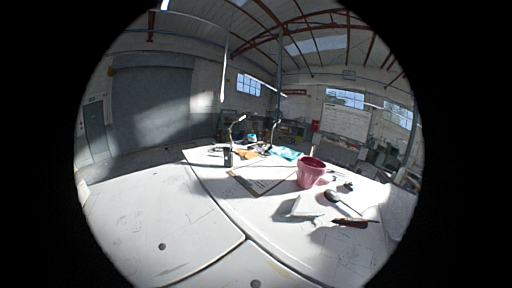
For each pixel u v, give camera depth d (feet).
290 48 9.680
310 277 0.281
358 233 0.459
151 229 0.465
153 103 7.421
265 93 20.644
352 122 4.723
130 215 0.458
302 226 0.739
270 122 24.135
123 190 0.661
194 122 12.278
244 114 18.418
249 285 0.277
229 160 1.687
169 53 5.954
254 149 2.864
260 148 2.999
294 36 6.851
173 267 0.278
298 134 19.761
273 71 18.103
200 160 1.932
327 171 1.823
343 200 0.976
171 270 0.252
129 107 5.365
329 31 3.902
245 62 13.987
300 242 0.584
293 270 0.384
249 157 2.210
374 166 8.222
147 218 0.537
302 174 1.242
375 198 0.804
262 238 0.640
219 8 3.050
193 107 11.421
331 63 9.978
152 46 3.998
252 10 3.624
